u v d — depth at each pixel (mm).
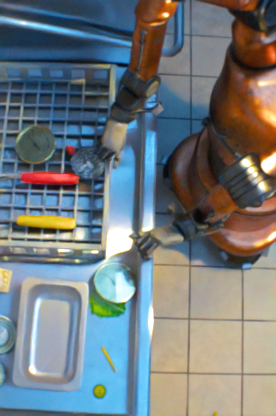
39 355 1585
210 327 2486
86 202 1704
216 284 2534
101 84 1792
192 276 2540
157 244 1552
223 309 2508
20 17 1590
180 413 2391
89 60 1799
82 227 1684
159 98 2748
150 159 1684
